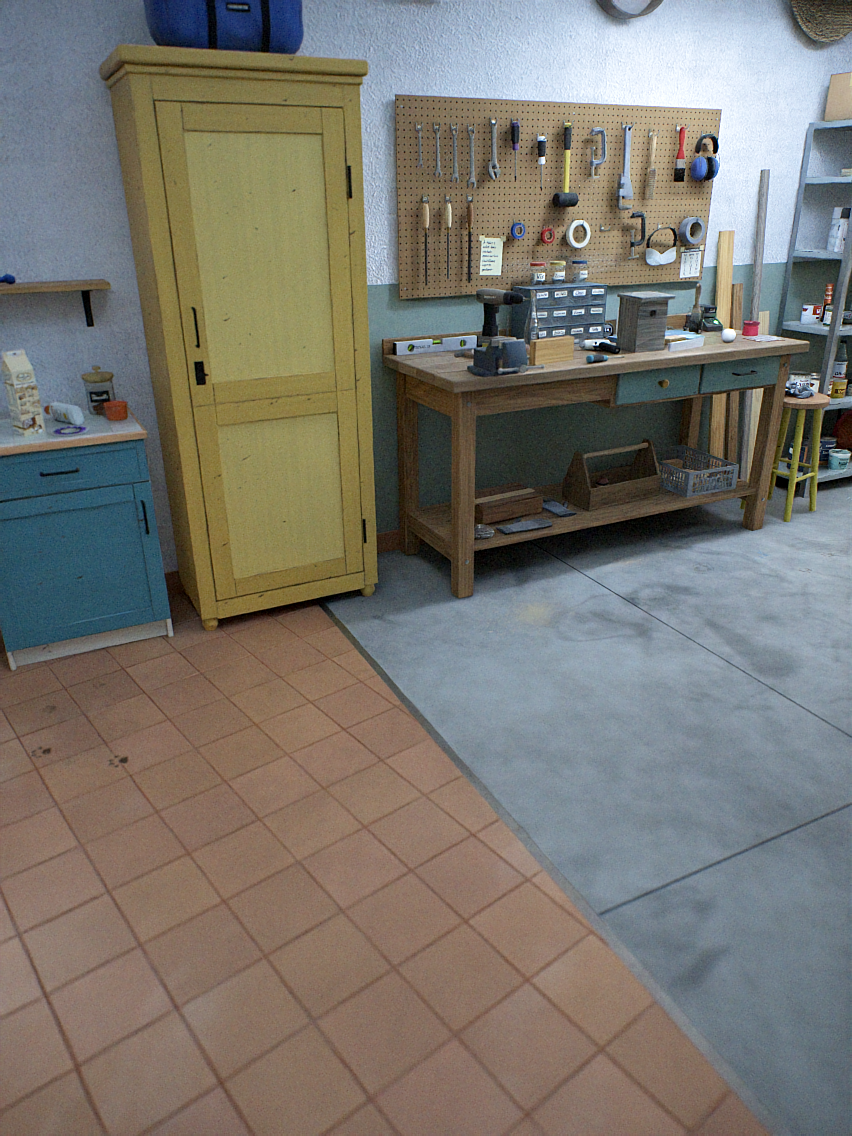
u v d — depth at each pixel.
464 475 3.193
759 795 2.266
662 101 3.668
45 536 2.780
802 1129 1.454
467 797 2.271
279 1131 1.460
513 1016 1.661
